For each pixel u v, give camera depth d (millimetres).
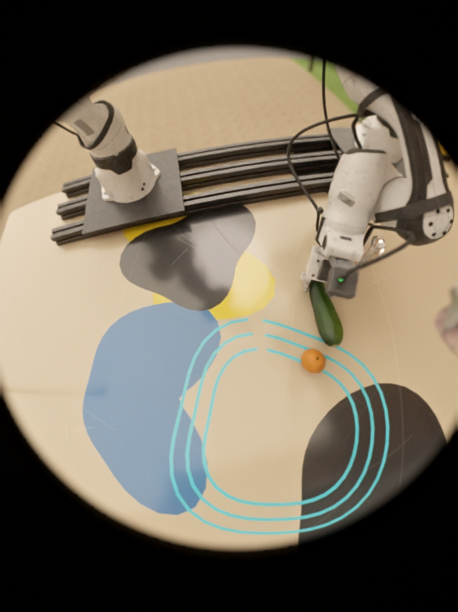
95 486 389
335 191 372
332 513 363
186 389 464
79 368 484
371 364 470
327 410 440
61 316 533
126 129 475
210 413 445
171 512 374
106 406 452
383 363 469
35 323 528
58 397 459
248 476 399
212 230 615
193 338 504
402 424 420
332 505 370
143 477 400
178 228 621
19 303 551
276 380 466
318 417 435
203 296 542
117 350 498
